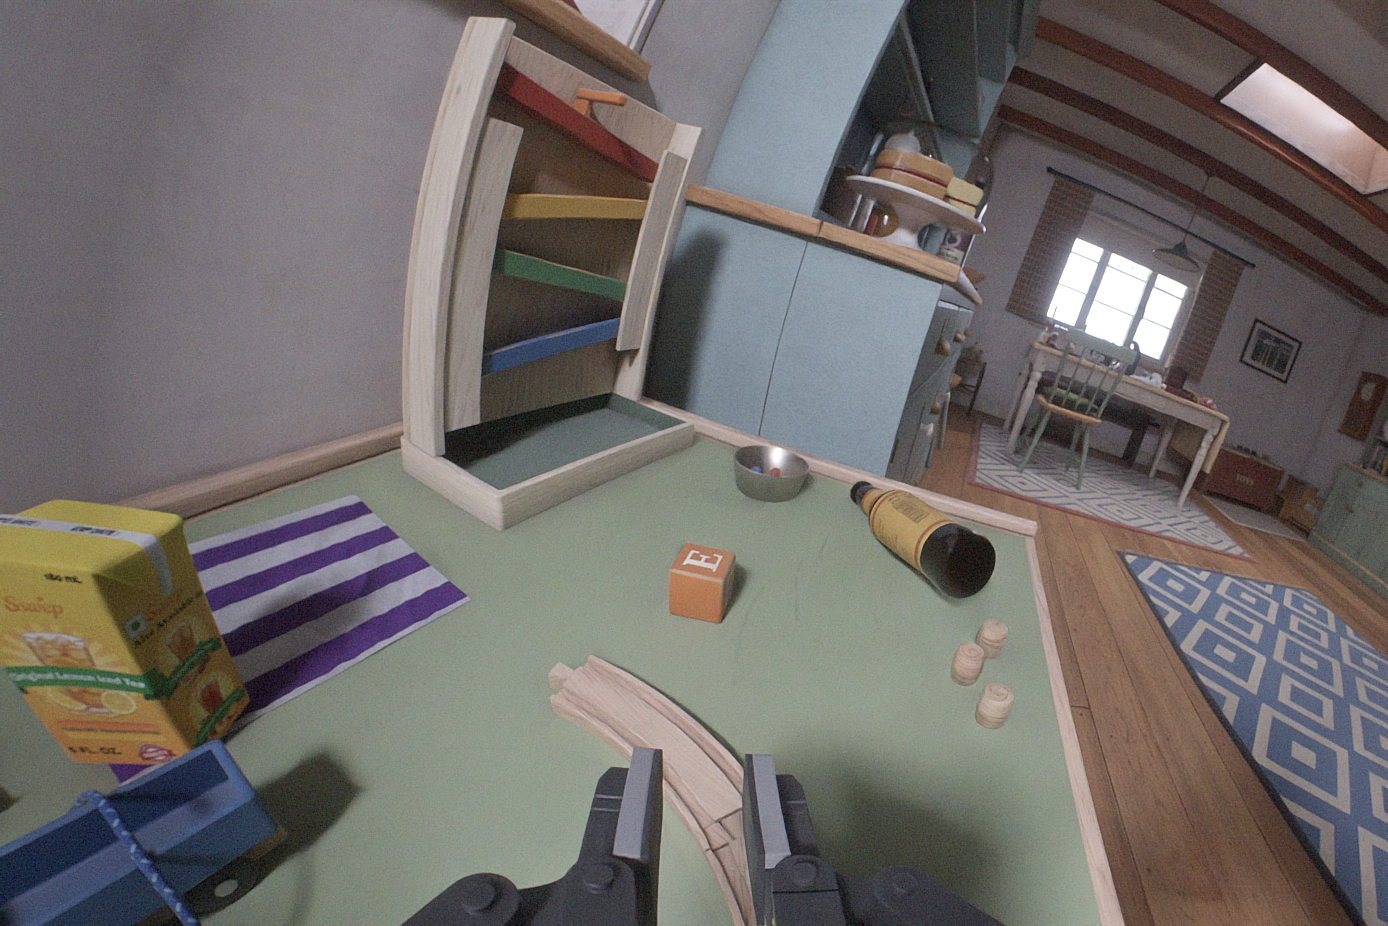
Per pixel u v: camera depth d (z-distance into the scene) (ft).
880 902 0.211
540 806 0.376
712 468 1.538
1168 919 2.068
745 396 2.240
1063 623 4.918
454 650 0.455
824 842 0.597
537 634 0.609
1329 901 2.345
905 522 1.422
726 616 0.959
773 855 0.216
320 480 0.417
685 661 0.783
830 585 1.261
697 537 1.159
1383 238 9.924
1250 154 9.004
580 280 1.059
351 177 0.372
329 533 0.374
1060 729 1.089
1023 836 0.761
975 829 0.740
